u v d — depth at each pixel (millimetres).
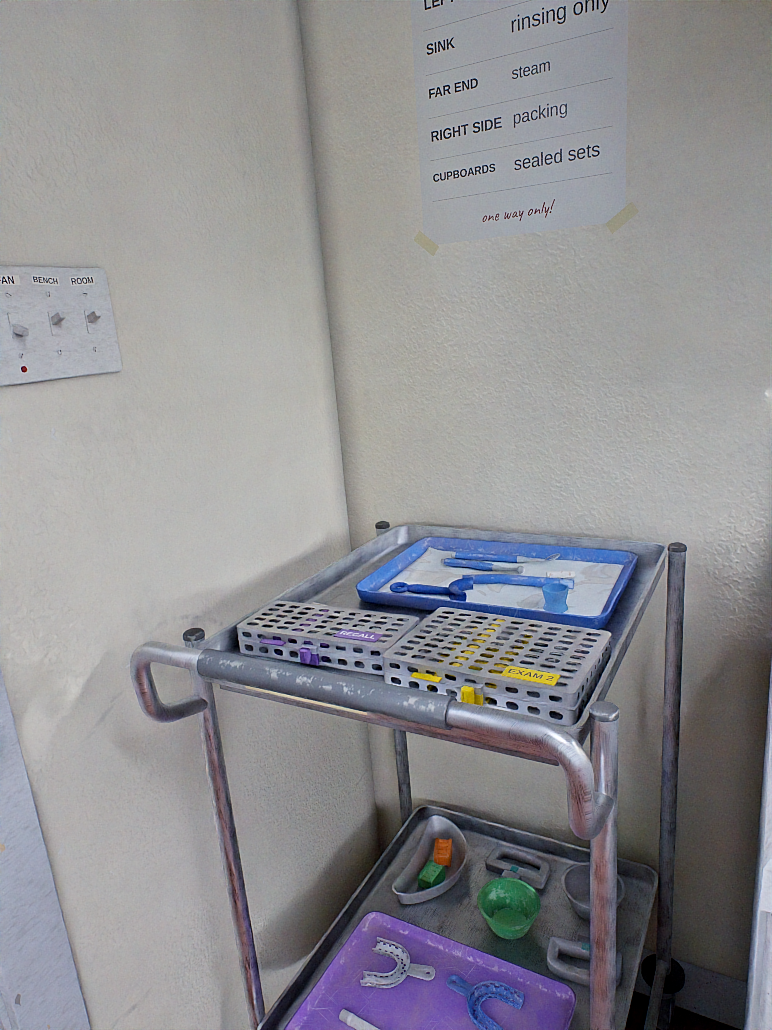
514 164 1005
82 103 777
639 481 1044
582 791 526
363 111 1087
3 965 742
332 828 1335
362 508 1291
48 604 780
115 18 807
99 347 810
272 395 1097
